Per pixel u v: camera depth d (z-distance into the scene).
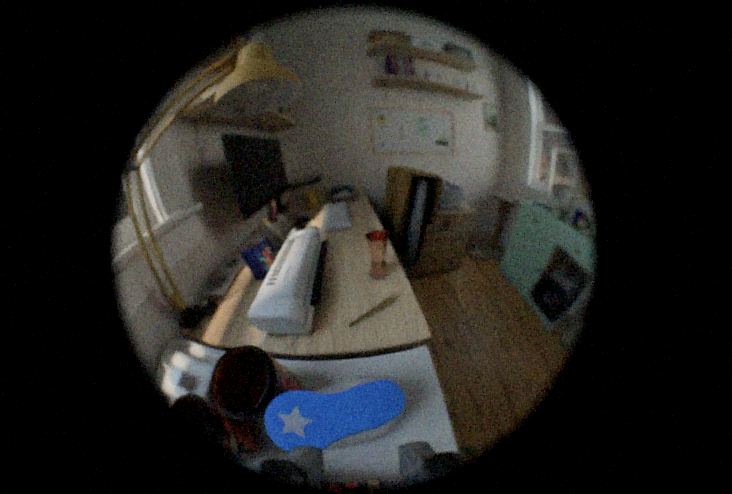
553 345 0.427
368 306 0.294
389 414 0.090
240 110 0.186
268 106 0.214
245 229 0.680
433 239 1.094
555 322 0.497
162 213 0.234
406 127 1.047
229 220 0.562
